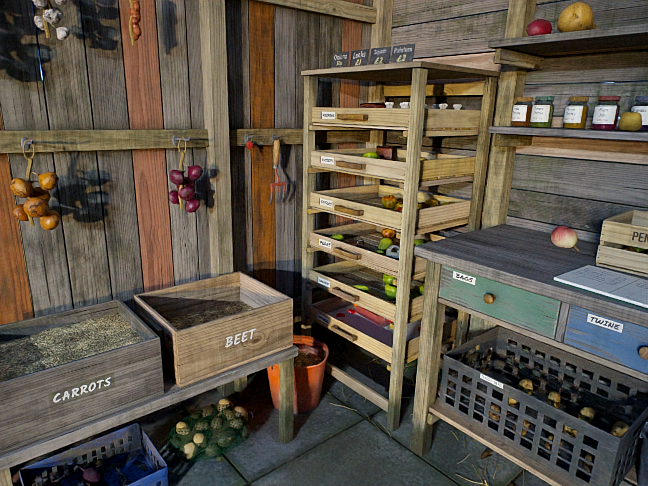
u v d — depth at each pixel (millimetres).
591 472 1424
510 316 1436
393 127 1724
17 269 1579
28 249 1586
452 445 1897
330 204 2057
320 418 2044
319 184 2361
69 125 1582
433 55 2179
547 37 1457
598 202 1736
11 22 1419
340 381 2330
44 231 1605
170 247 1918
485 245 1659
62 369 1255
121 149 1674
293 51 2085
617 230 1393
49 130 1518
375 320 2230
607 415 1689
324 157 2037
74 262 1691
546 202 1885
